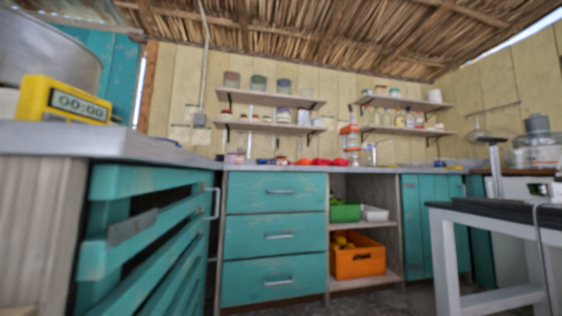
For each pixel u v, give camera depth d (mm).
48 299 134
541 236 440
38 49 282
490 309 662
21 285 130
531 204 465
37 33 281
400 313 824
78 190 154
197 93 1404
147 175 223
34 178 139
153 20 1289
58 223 140
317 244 861
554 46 1199
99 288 184
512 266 930
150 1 1232
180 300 379
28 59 273
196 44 1432
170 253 308
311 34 1504
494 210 526
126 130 150
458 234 1066
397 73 2062
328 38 1485
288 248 828
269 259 803
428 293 966
